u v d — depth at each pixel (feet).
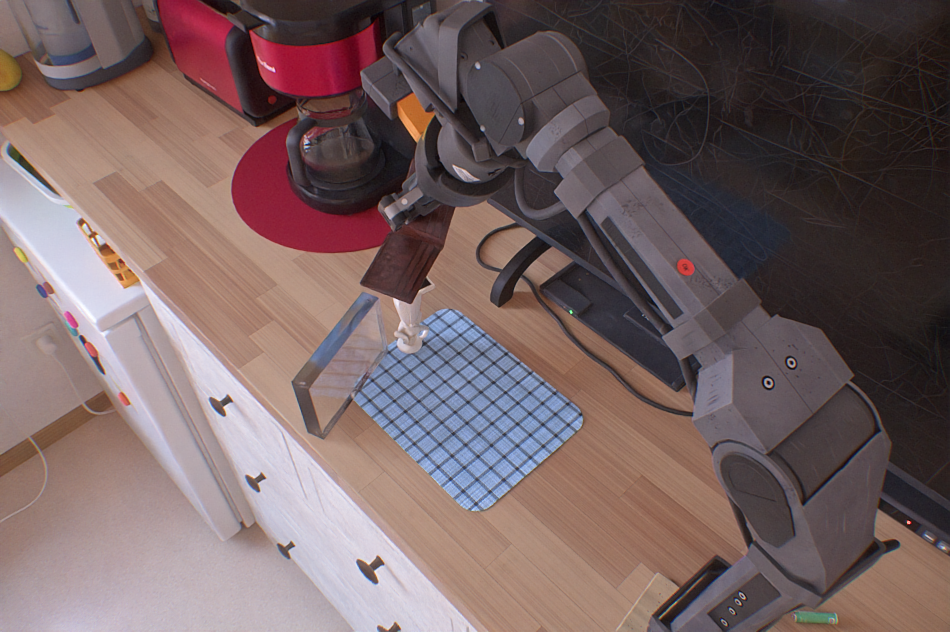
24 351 6.470
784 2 2.179
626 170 1.591
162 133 4.630
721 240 2.828
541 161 1.631
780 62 2.285
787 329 1.540
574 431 3.229
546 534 2.950
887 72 2.075
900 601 2.750
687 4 2.409
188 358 4.459
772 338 1.523
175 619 6.070
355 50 3.467
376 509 3.038
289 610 6.087
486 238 3.956
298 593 6.171
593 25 2.727
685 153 2.733
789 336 1.536
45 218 4.892
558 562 2.879
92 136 4.633
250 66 4.311
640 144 2.867
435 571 2.872
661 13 2.495
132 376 4.727
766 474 1.477
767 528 1.561
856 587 2.786
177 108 4.788
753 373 1.489
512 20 3.009
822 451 1.490
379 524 3.067
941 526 2.807
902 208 2.251
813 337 1.553
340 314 3.683
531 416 3.282
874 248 2.387
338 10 3.342
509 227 4.008
